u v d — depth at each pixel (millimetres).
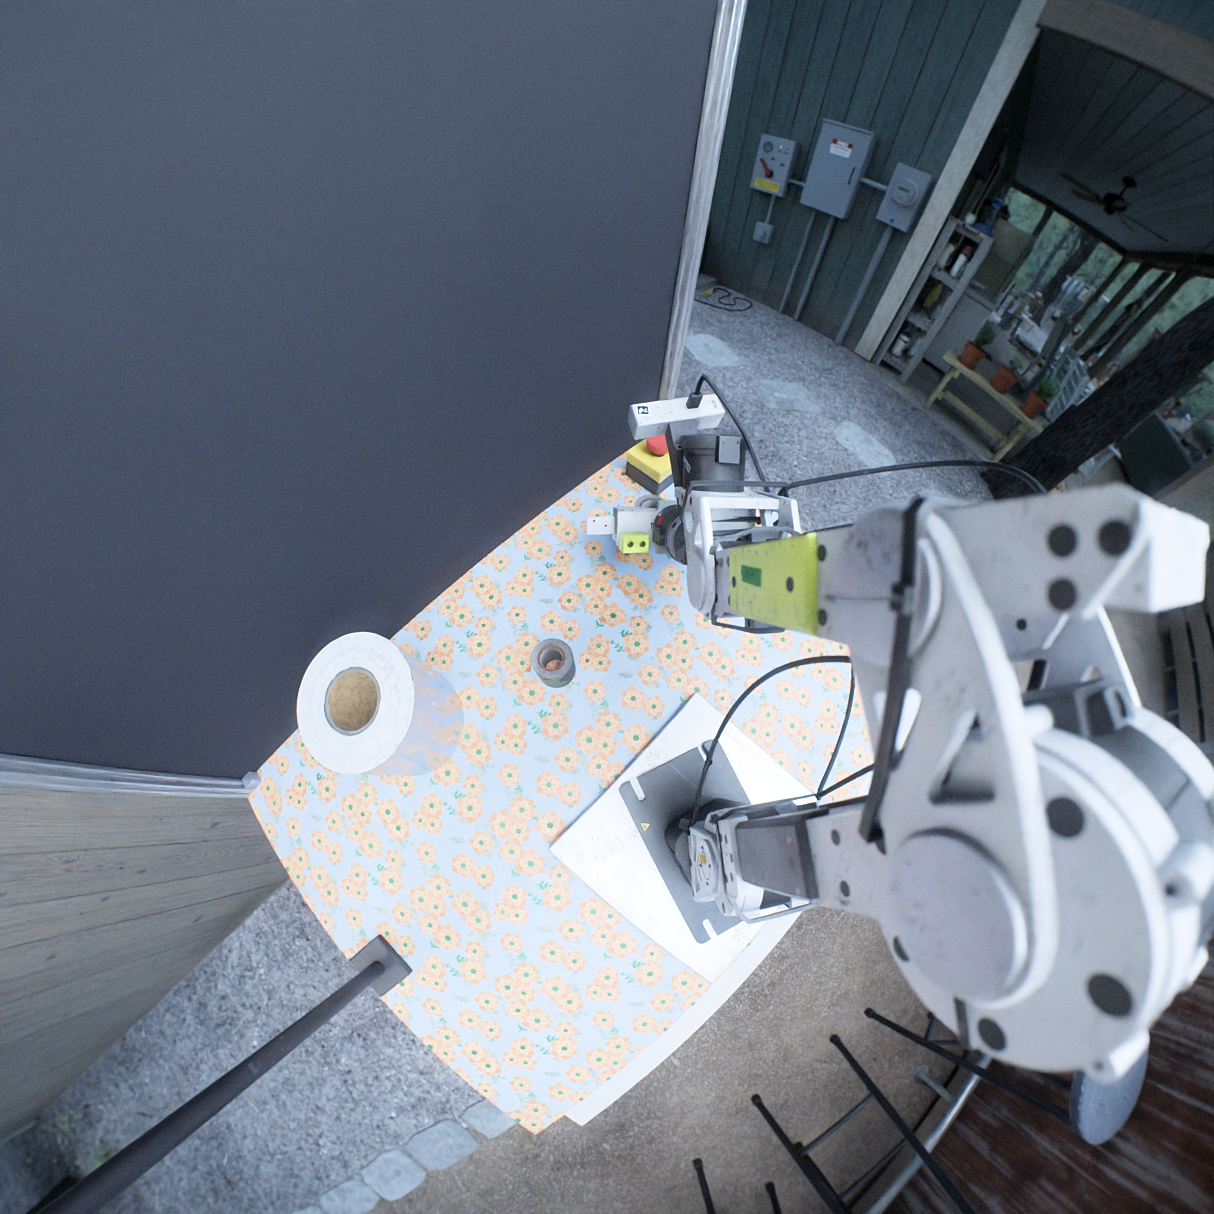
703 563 254
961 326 2159
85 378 77
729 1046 749
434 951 308
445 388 293
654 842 362
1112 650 57
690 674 468
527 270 258
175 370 118
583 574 520
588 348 386
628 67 140
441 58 87
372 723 293
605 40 115
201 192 70
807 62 982
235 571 230
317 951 792
